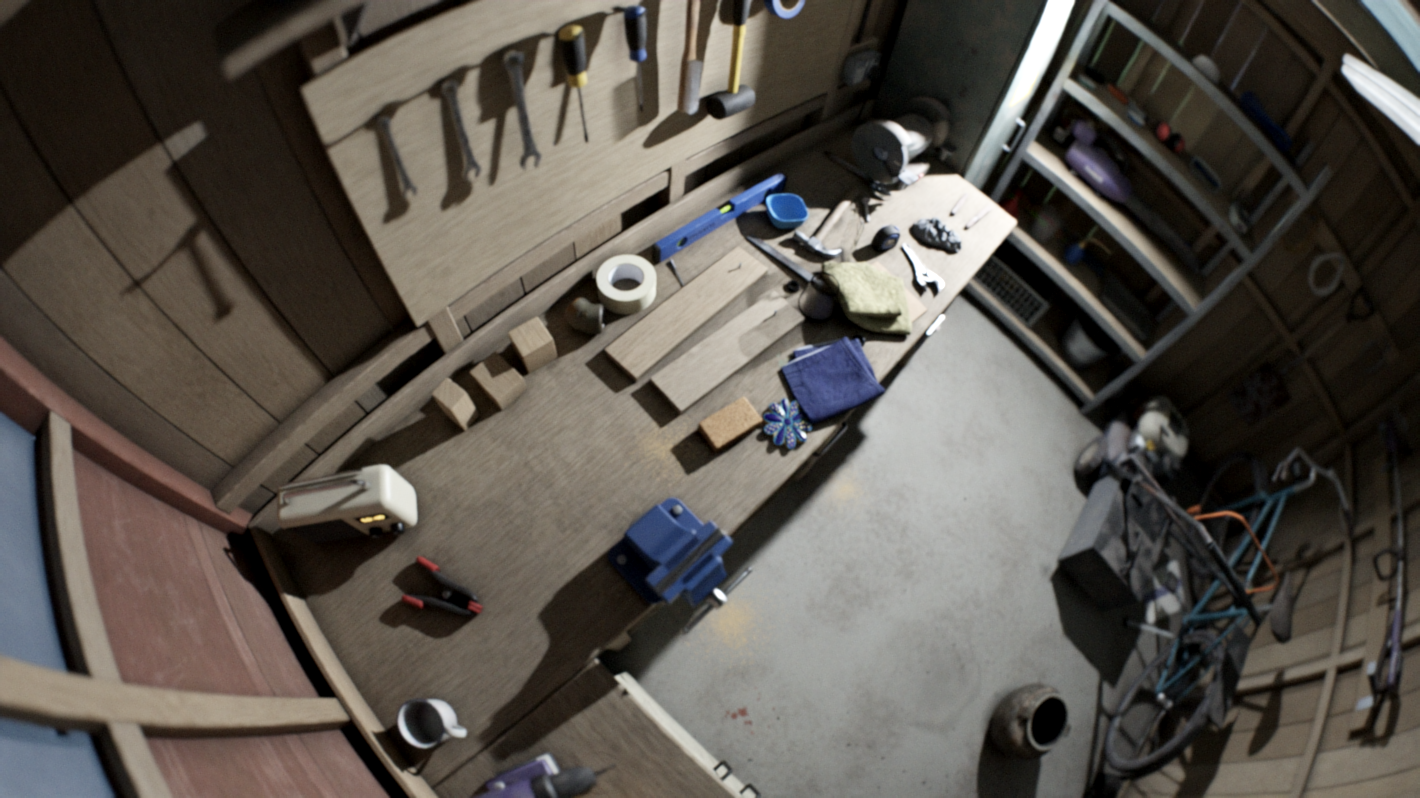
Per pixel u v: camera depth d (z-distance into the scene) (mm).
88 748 202
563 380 1109
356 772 651
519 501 993
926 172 1514
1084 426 2186
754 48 995
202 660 488
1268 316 1326
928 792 1485
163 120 349
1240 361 1589
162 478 605
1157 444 1832
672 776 792
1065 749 1522
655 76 881
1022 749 1369
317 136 558
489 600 907
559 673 861
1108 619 1768
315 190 616
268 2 305
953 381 2235
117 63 243
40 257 276
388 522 876
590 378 1115
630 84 856
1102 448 1906
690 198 1274
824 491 1983
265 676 621
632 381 1118
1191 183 1185
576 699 843
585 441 1054
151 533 537
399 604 885
